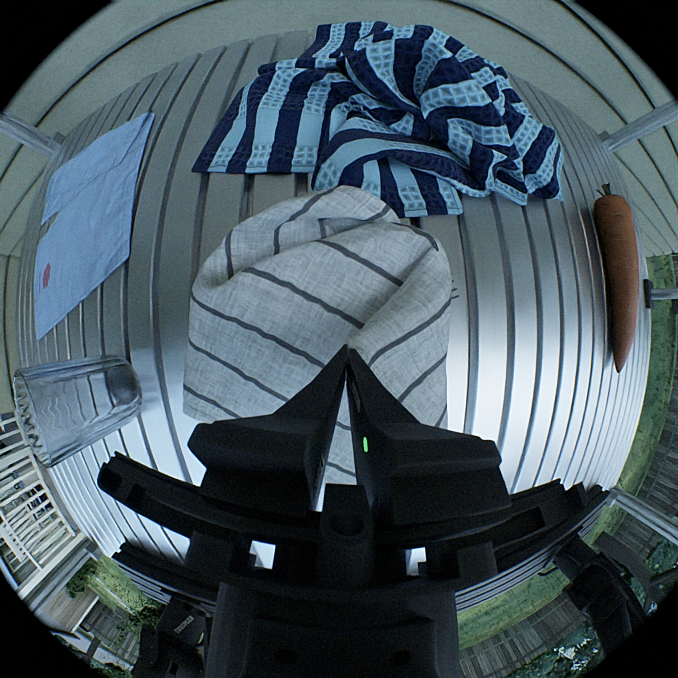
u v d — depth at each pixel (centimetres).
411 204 14.1
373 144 10.4
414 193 14.0
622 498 17.0
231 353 13.7
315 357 13.9
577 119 13.9
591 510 15.4
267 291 12.3
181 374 14.3
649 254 68.1
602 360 16.9
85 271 12.6
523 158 11.7
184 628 7.9
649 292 16.1
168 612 9.0
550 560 14.8
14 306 27.4
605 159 14.8
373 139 10.7
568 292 15.7
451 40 7.0
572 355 16.3
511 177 13.1
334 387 7.9
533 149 10.5
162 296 13.8
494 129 8.8
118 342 13.7
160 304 13.8
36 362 12.6
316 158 13.4
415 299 11.5
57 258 11.8
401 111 11.7
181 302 13.9
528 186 13.9
